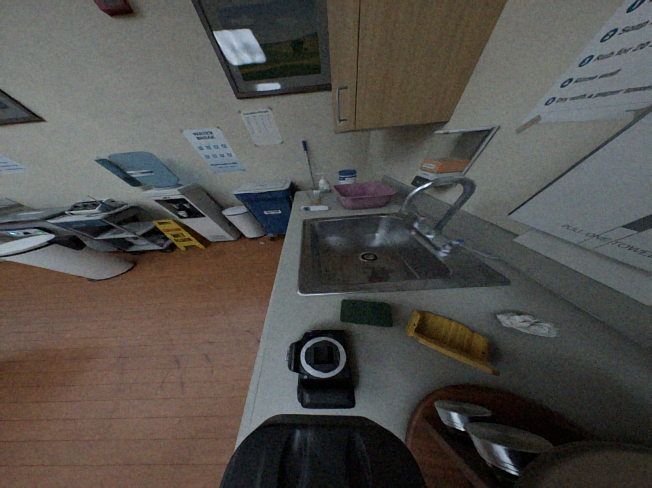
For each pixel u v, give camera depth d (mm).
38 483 596
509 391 228
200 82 967
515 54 356
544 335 273
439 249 498
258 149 1322
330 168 1496
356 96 486
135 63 892
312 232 714
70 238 1281
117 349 992
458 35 391
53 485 590
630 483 92
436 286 385
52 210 1545
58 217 1423
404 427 207
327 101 1067
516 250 411
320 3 747
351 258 702
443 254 482
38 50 840
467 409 174
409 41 396
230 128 1183
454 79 459
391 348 285
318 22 793
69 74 919
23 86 954
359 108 510
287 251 564
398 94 483
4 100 999
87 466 621
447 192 618
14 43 818
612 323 286
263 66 914
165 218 2016
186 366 883
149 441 662
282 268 490
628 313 268
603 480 93
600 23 253
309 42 845
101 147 1264
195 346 970
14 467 633
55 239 1244
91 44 830
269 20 780
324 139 1273
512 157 397
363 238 831
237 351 927
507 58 371
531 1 319
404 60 423
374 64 428
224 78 956
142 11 753
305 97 1045
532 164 364
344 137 1266
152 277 1551
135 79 946
